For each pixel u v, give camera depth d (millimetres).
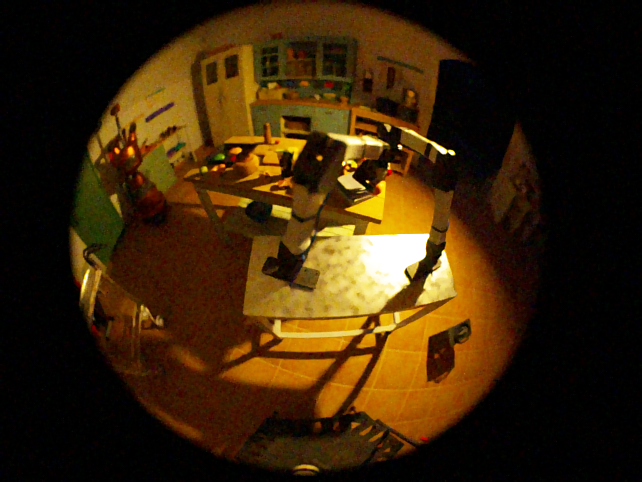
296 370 1093
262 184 935
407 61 1253
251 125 2526
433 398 759
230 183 951
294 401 923
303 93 2260
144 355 897
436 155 426
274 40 1304
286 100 2167
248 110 2277
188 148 2807
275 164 1034
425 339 1166
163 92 1468
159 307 1275
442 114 5251
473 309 1238
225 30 1140
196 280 1499
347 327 1301
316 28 1181
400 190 2279
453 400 648
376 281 646
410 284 632
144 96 1136
